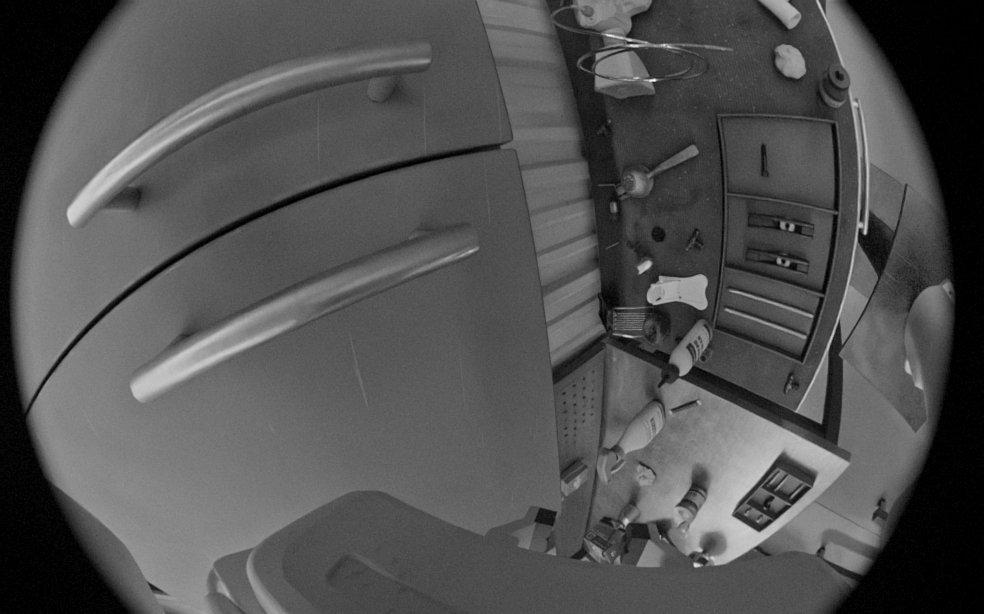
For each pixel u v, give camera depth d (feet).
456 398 0.527
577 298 2.223
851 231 0.447
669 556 0.208
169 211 0.205
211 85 0.180
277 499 0.377
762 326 1.060
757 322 1.087
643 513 2.618
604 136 1.563
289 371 0.355
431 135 0.370
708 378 1.736
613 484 3.075
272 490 0.369
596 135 1.612
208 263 0.259
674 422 1.896
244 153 0.248
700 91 0.881
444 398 0.512
